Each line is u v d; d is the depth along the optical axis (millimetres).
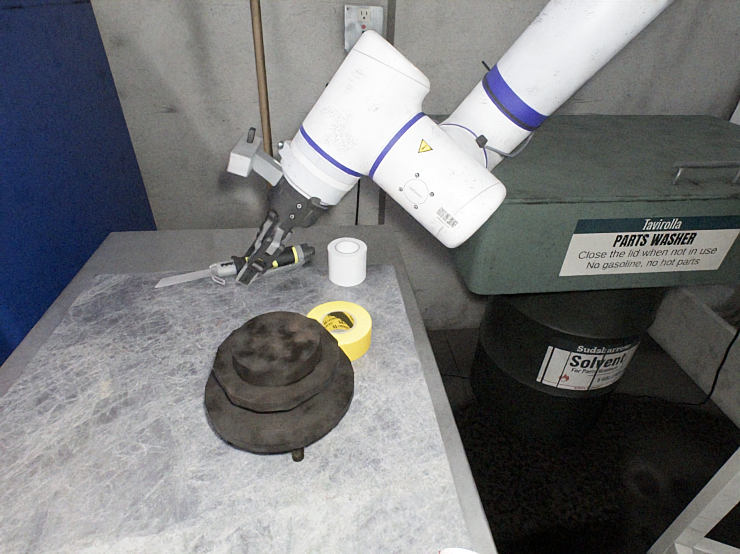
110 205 1059
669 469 1339
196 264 659
